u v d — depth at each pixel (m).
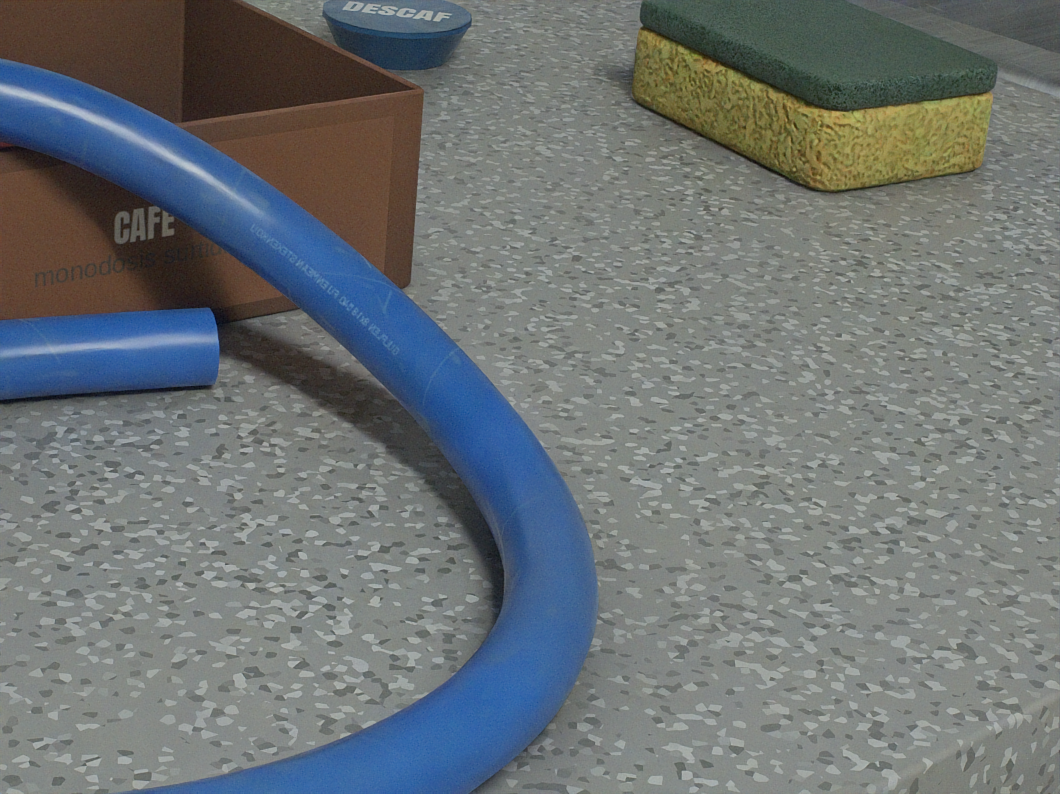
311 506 0.490
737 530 0.495
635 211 0.664
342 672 0.433
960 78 0.699
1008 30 1.246
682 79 0.730
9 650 0.430
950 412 0.558
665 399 0.552
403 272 0.596
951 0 1.206
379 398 0.540
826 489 0.516
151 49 0.658
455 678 0.403
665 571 0.477
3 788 0.392
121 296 0.549
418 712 0.390
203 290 0.562
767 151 0.703
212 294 0.564
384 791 0.376
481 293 0.601
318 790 0.370
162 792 0.364
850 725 0.430
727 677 0.442
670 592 0.469
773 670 0.445
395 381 0.501
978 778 0.436
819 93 0.680
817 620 0.464
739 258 0.638
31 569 0.457
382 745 0.381
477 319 0.586
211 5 0.648
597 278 0.617
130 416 0.521
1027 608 0.475
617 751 0.416
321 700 0.424
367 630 0.447
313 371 0.550
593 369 0.564
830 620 0.464
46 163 0.525
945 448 0.540
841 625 0.463
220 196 0.514
